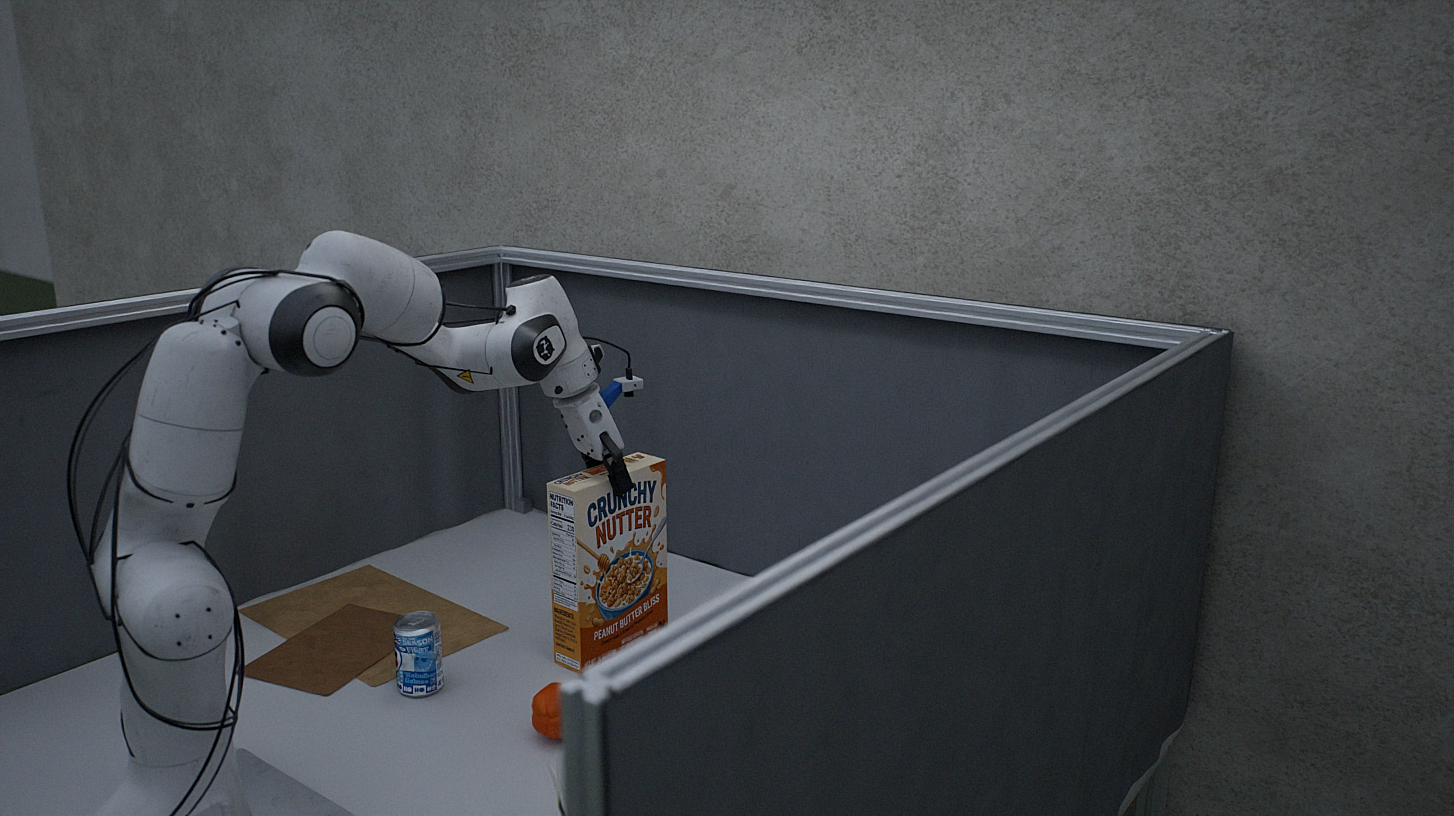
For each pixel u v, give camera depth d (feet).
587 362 5.733
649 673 2.179
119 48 11.280
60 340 5.783
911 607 2.958
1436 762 5.081
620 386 5.938
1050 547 3.704
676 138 7.078
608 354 7.558
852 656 2.780
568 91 7.574
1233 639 5.539
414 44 8.460
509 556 7.510
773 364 6.764
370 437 7.365
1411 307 4.782
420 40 8.408
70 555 5.992
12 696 5.800
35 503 5.817
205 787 4.369
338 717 5.602
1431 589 4.952
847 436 6.543
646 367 7.386
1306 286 5.017
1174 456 4.683
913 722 3.089
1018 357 5.822
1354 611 5.167
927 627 3.079
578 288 7.595
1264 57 4.937
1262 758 5.569
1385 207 4.767
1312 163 4.904
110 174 11.954
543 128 7.792
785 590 2.522
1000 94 5.713
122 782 4.374
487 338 5.397
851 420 6.500
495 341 5.363
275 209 10.103
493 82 8.010
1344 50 4.744
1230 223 5.161
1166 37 5.170
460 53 8.163
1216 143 5.129
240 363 4.192
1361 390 4.965
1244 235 5.134
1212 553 5.517
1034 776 3.933
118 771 5.164
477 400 8.025
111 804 4.313
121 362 6.034
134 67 11.170
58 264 13.237
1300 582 5.289
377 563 7.404
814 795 2.707
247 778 5.020
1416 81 4.609
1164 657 5.052
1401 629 5.060
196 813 4.328
